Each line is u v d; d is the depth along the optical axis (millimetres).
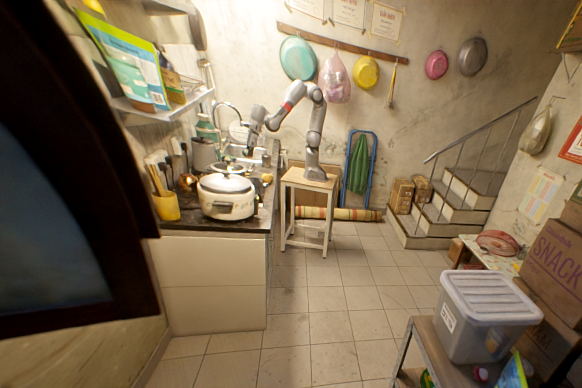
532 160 2818
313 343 2055
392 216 3762
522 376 861
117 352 1432
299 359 1935
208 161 2055
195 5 2664
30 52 417
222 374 1780
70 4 1379
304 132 3251
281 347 1990
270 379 1795
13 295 552
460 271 1162
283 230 2756
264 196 2010
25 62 420
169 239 1587
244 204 1615
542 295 1149
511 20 3188
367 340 2159
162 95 1450
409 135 3524
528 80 3522
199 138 2032
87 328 1253
